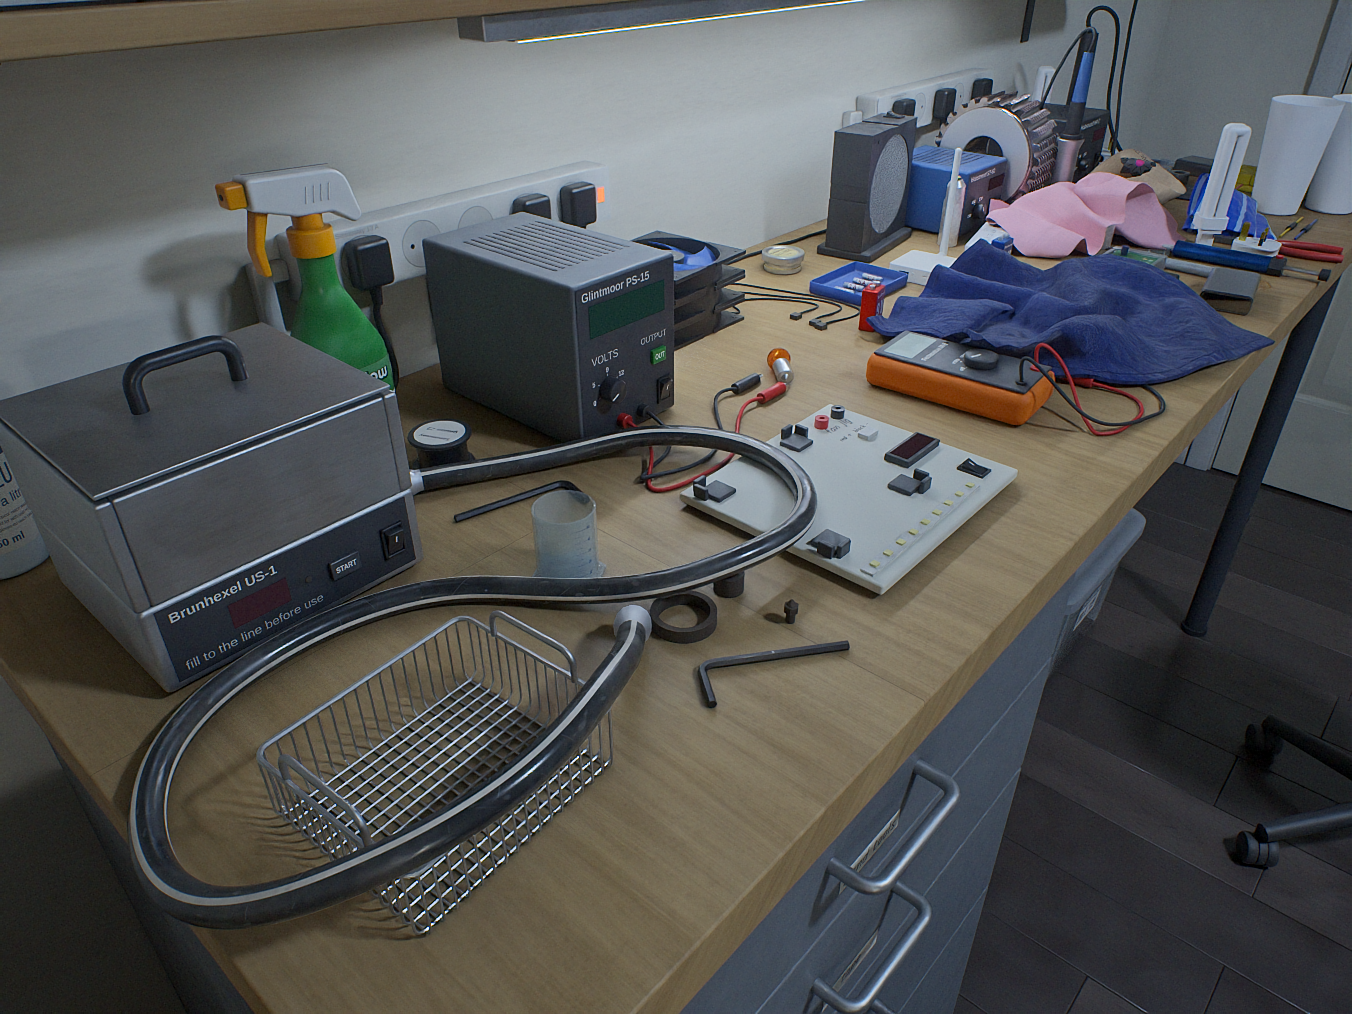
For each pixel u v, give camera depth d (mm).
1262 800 1547
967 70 1501
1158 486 2380
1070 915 1373
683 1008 459
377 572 615
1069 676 1797
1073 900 1393
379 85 791
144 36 488
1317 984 1283
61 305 672
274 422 531
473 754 500
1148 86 2175
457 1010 387
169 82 673
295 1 537
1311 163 1315
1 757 755
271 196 659
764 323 1020
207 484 506
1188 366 894
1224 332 974
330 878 375
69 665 564
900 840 653
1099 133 1494
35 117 622
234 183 647
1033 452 778
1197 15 2071
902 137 1188
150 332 724
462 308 802
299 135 756
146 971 938
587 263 743
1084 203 1229
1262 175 1352
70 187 651
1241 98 2078
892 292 1100
